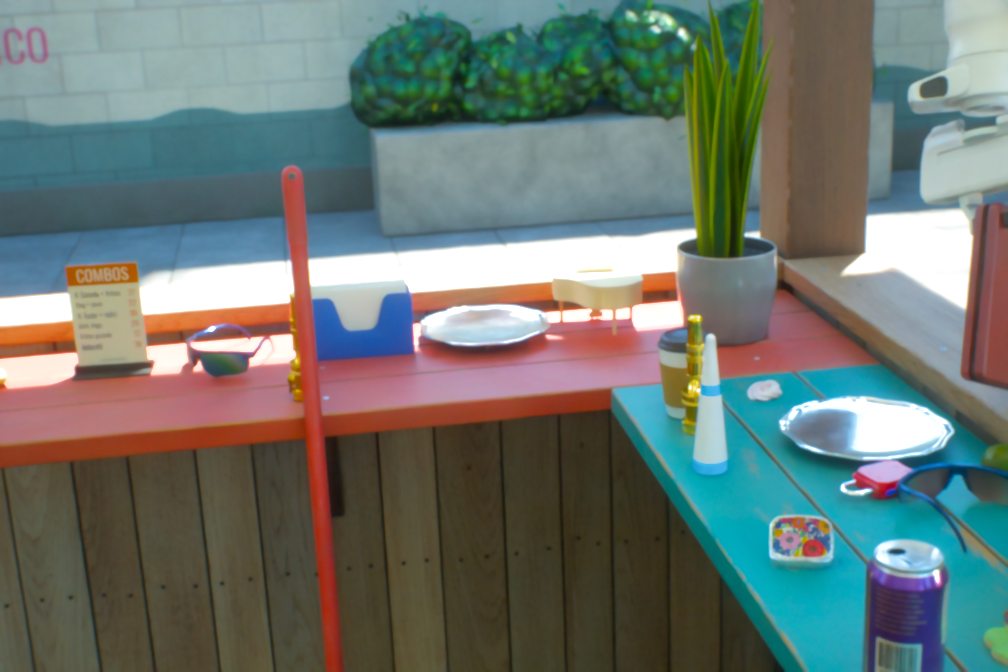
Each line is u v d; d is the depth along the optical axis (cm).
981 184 157.3
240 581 234.2
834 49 222.9
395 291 205.6
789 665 125.6
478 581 241.4
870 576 114.4
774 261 204.2
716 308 203.0
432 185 678.9
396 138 669.3
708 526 149.0
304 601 237.1
